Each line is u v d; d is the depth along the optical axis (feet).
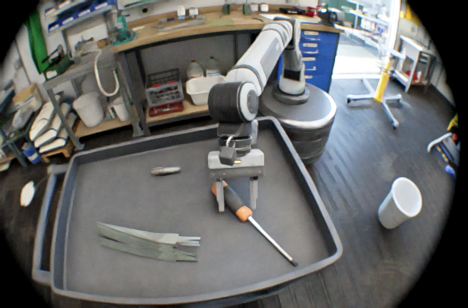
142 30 4.713
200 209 1.625
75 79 6.018
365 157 5.129
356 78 8.415
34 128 4.888
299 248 1.341
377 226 3.698
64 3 3.554
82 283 1.133
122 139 6.201
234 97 1.247
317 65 5.461
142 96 7.309
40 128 4.802
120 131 6.482
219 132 1.418
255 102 1.349
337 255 1.127
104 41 5.073
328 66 5.529
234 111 1.278
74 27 4.696
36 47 4.196
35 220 4.099
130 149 2.021
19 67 4.511
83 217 1.564
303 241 1.374
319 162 5.152
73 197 1.711
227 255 1.356
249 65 1.420
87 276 1.185
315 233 1.404
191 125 6.414
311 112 4.246
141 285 1.191
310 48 5.033
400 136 5.611
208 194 1.717
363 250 3.394
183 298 1.025
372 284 2.796
